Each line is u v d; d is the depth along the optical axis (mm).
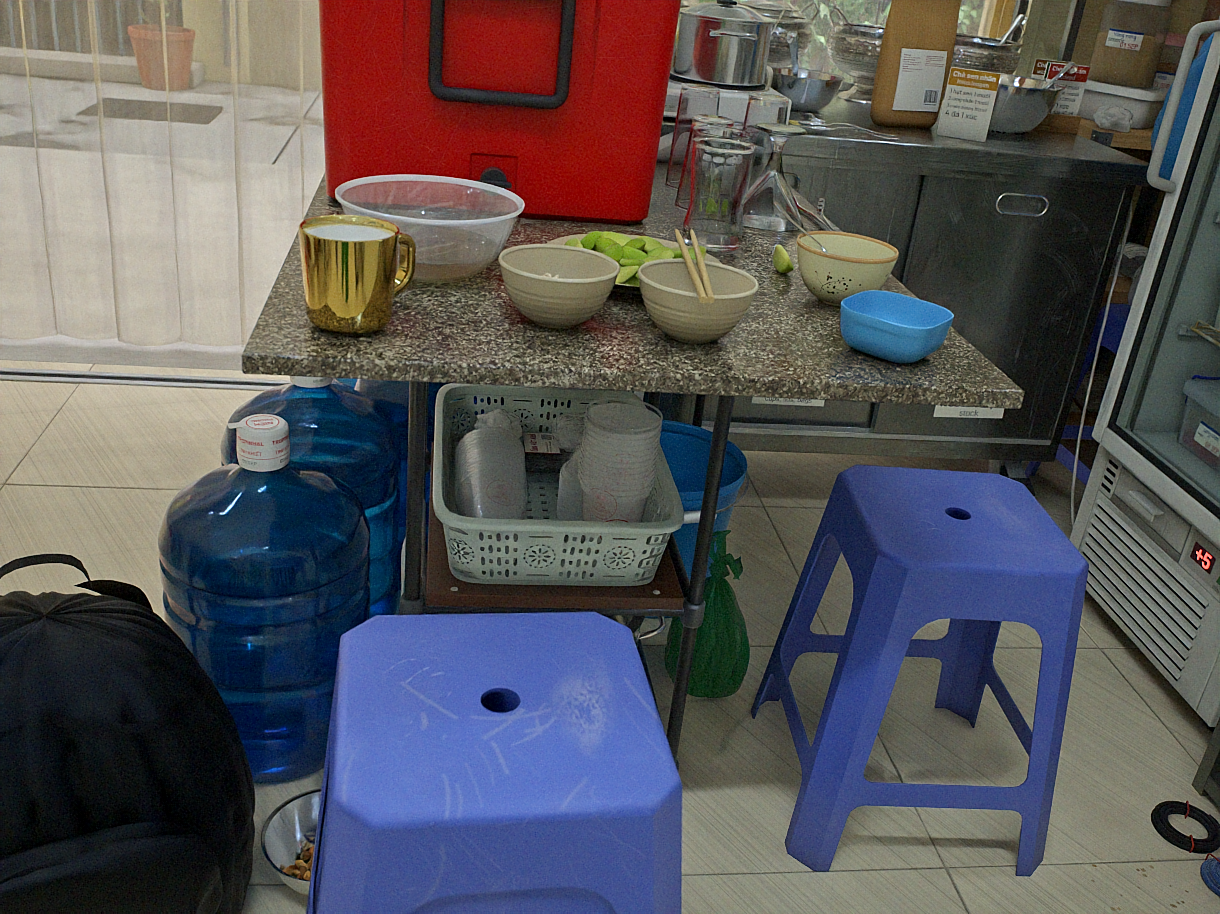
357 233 1050
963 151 2043
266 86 6492
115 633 1201
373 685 960
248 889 1374
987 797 1474
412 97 1370
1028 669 1971
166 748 1168
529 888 869
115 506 2148
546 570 1393
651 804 868
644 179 1459
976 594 1368
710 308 1050
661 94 1416
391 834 827
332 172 1409
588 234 1293
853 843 1550
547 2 1338
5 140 4692
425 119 1384
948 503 1502
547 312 1066
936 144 2045
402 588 1498
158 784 1166
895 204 2125
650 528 1359
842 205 2112
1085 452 2874
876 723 1422
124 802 1146
